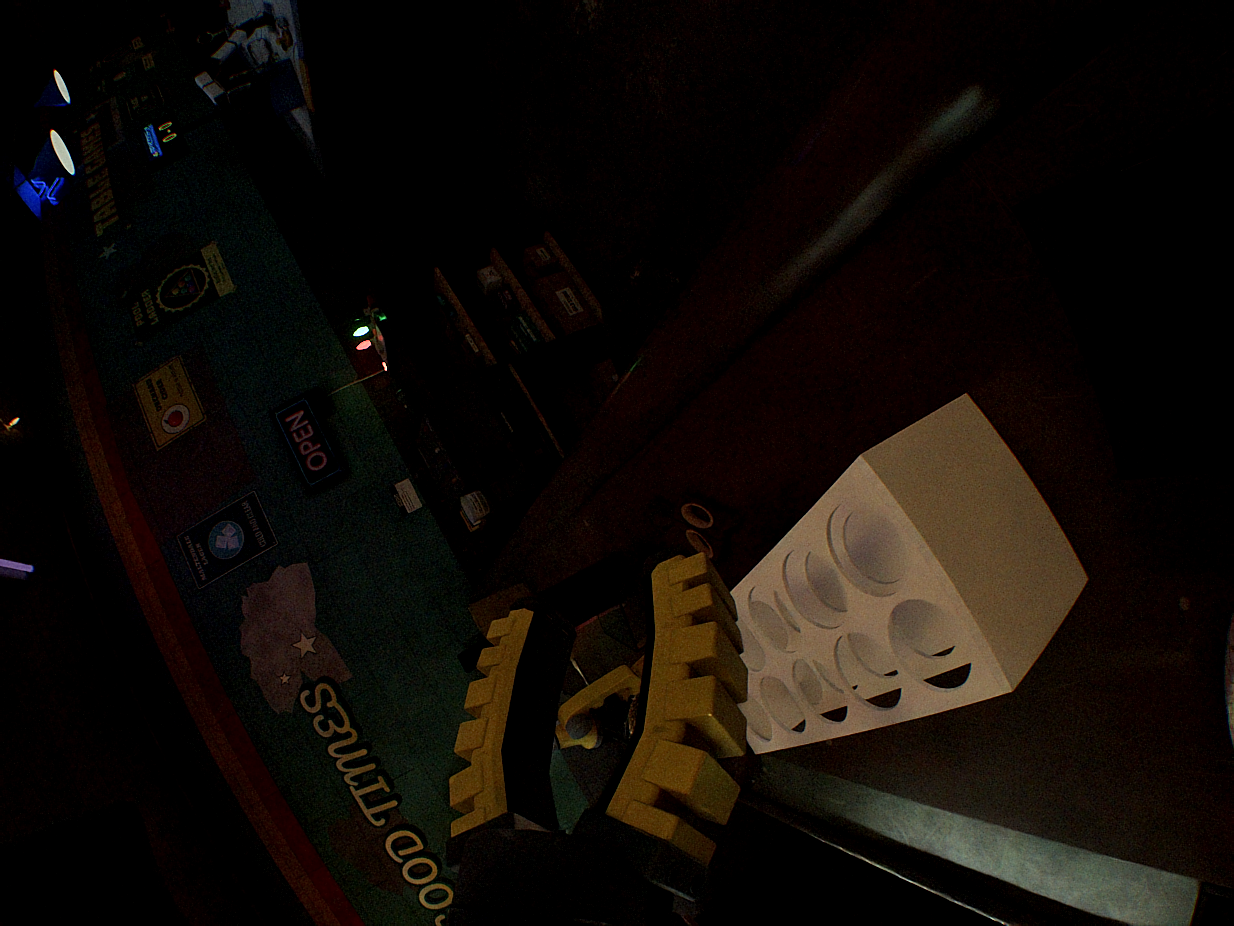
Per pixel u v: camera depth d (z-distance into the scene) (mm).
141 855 54
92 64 2041
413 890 2347
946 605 149
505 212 2267
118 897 50
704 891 2526
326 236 2348
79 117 2080
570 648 173
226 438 2278
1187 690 95
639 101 1150
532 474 1942
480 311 2427
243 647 2277
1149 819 121
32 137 2010
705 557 129
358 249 2368
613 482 557
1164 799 111
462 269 2009
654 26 858
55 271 2127
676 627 123
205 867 2109
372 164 1915
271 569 2300
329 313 2347
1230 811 63
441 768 2377
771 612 374
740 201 1146
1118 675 137
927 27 52
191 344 2256
